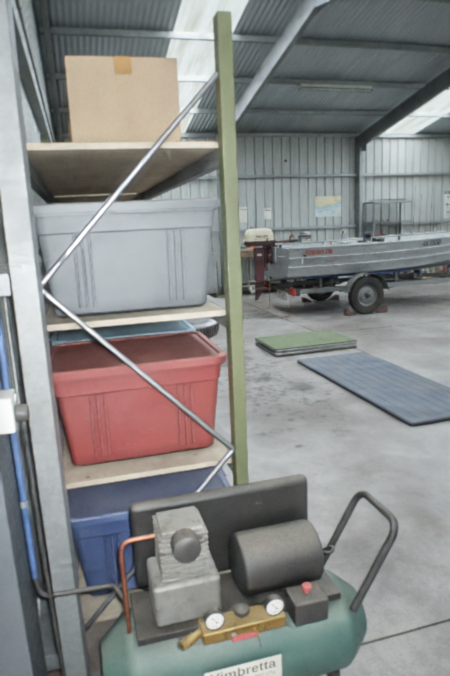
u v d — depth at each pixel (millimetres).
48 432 1283
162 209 1517
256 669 1299
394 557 2114
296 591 1310
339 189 10892
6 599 1128
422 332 6236
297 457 3071
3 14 1083
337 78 8157
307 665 1342
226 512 1438
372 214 11227
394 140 10996
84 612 1689
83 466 1661
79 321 1431
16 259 1186
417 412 3594
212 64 7343
